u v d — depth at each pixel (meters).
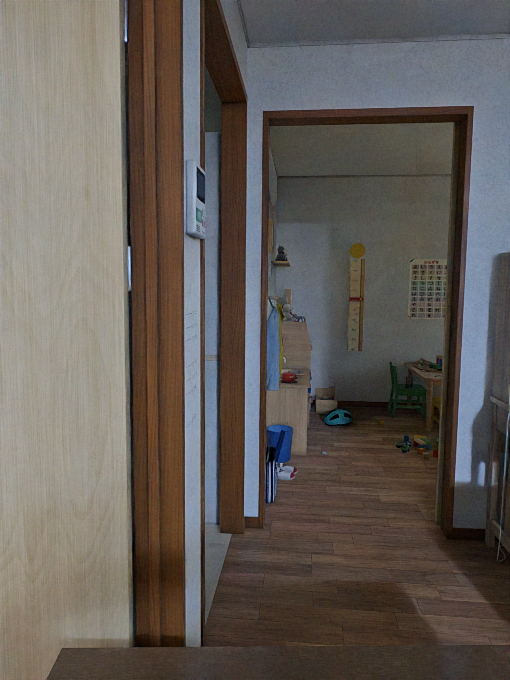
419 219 5.212
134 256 1.172
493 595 2.097
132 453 1.275
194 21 1.285
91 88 1.101
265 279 2.532
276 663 1.102
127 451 1.186
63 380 1.170
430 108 2.378
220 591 2.107
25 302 1.157
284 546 2.481
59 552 1.213
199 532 1.477
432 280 5.258
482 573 2.260
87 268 1.140
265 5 2.110
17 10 1.094
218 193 2.531
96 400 1.169
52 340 1.162
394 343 5.360
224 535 2.586
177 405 1.197
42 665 1.245
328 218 5.300
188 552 1.333
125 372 1.162
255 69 2.445
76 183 1.123
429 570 2.280
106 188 1.120
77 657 1.114
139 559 1.245
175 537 1.230
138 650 1.137
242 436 2.546
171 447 1.209
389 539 2.560
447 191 5.159
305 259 5.365
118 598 1.215
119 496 1.189
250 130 2.476
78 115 1.108
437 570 2.281
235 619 1.930
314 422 4.797
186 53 1.206
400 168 4.915
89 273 1.141
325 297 5.384
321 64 2.414
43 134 1.117
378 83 2.397
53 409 1.178
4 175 1.131
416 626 1.900
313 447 4.038
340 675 1.069
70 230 1.134
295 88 2.436
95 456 1.183
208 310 2.594
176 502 1.221
